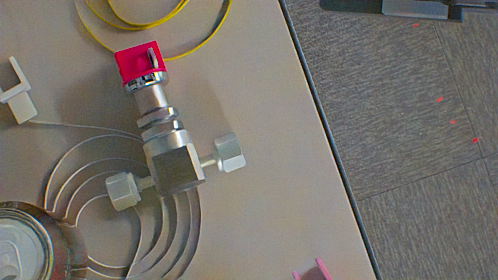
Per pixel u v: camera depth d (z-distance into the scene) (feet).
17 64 2.160
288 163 2.151
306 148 2.155
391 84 5.172
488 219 5.091
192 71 2.174
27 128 2.157
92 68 2.174
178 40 2.182
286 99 2.168
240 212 2.138
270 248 2.129
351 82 5.172
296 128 2.161
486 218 5.091
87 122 2.160
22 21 2.186
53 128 2.158
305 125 2.161
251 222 2.136
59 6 2.190
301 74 2.175
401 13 1.175
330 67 5.181
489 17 5.219
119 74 2.173
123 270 2.122
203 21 2.188
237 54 2.179
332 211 2.139
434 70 5.183
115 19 2.187
